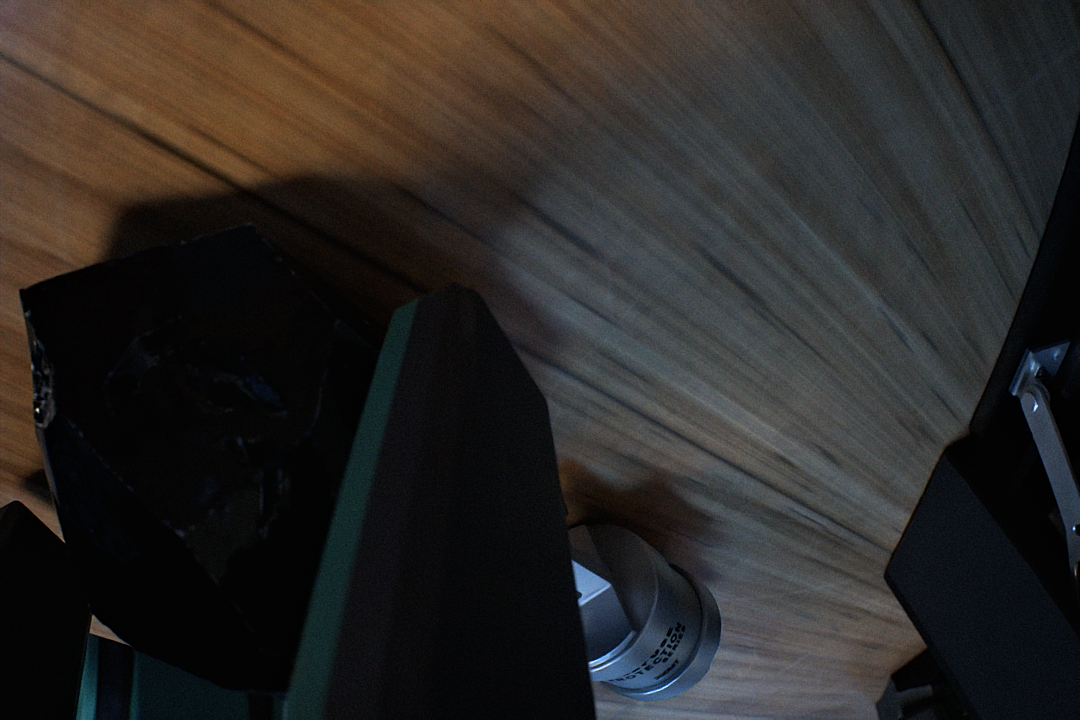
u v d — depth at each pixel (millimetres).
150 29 76
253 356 81
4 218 82
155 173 86
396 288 108
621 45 95
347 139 92
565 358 125
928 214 130
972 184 129
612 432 139
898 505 192
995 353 165
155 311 81
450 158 98
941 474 183
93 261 90
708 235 118
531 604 61
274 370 81
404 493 55
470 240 107
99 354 77
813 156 114
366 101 90
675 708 229
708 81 102
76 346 77
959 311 150
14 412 99
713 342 132
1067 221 136
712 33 97
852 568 206
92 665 532
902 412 165
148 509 71
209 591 72
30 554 97
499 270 111
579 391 130
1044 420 155
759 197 116
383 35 86
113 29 74
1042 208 139
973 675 174
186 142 86
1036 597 150
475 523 58
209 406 78
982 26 107
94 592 82
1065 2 108
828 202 121
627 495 151
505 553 61
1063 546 156
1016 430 178
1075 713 135
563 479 142
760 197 116
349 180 96
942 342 155
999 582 163
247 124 87
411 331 77
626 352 128
